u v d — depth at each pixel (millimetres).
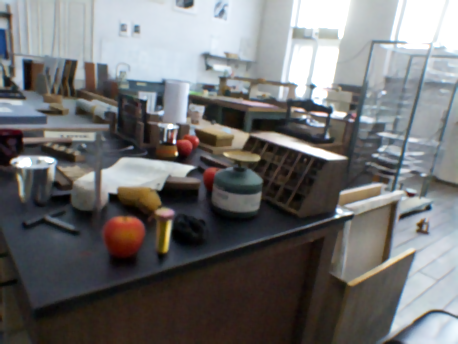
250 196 763
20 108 1606
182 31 6733
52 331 475
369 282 1092
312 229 801
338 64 6557
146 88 5762
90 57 5802
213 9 7021
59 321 469
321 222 819
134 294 538
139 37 6227
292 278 912
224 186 759
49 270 505
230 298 766
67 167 903
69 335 494
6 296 929
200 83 7294
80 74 5781
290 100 3779
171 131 1244
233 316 793
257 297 833
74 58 5652
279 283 878
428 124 5480
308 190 838
